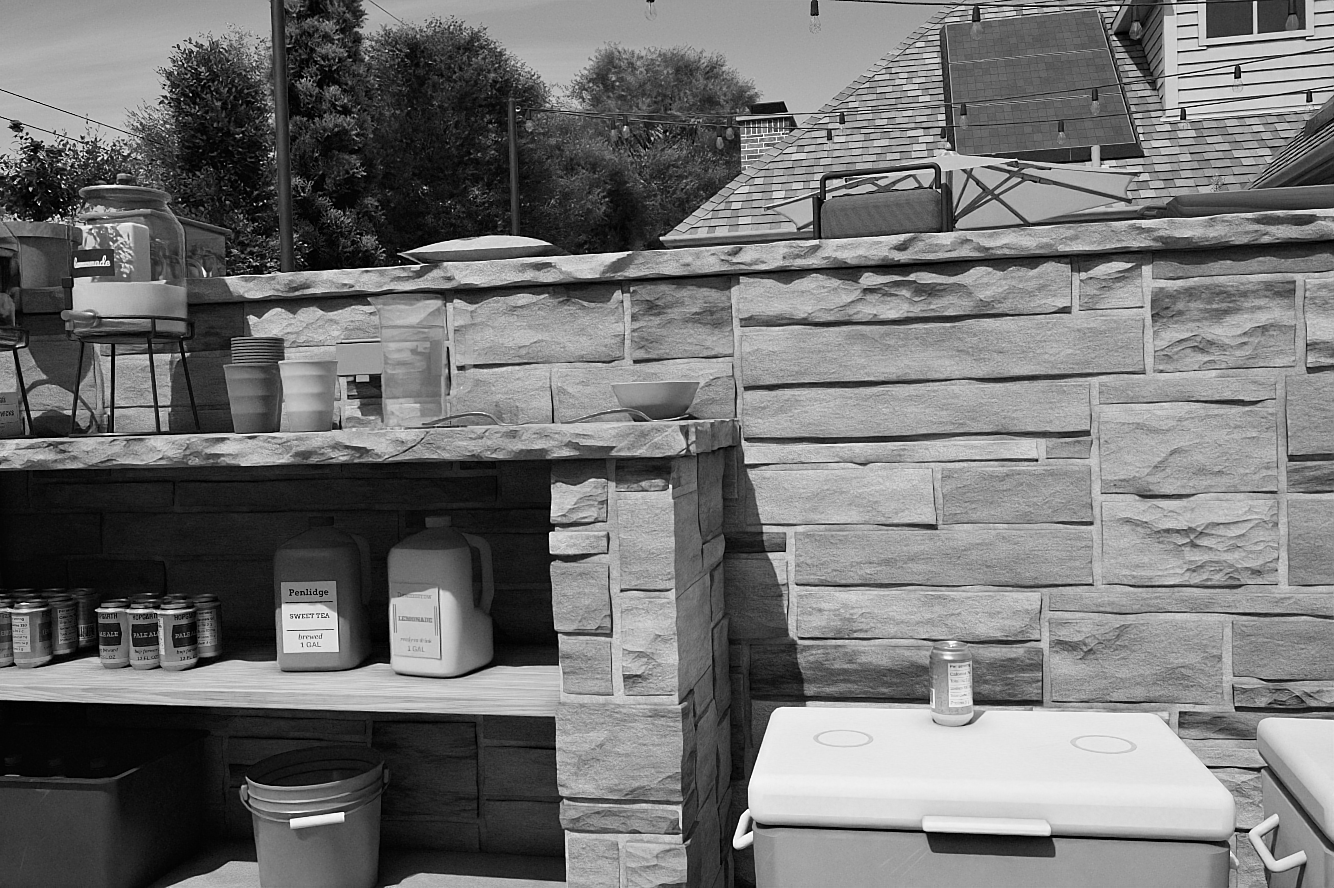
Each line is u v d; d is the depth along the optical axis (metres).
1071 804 1.425
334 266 12.919
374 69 14.984
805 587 2.059
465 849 2.211
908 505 2.007
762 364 2.050
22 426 2.400
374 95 14.853
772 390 2.059
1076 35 13.702
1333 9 11.917
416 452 1.703
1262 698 1.891
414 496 2.208
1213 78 12.198
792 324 2.046
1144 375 1.922
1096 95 5.341
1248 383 1.884
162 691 1.887
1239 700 1.898
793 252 2.013
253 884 2.082
